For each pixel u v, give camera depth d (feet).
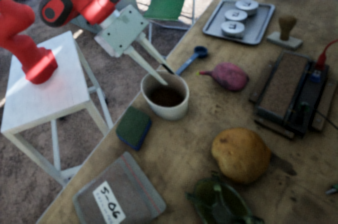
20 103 2.857
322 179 1.185
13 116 2.723
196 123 1.668
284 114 1.396
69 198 1.631
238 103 1.655
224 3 2.540
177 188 1.413
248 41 1.981
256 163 1.222
